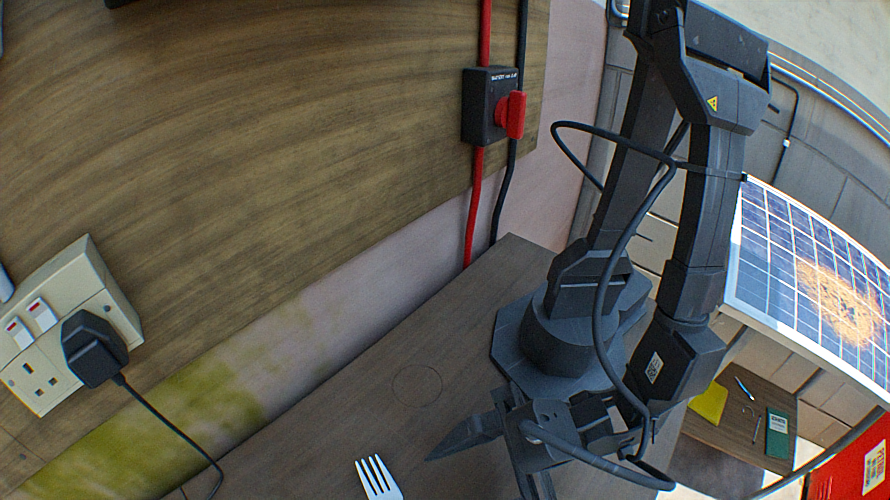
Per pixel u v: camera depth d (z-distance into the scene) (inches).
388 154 13.86
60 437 4.27
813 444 22.58
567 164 36.94
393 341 17.97
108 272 6.05
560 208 41.56
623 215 11.43
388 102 12.60
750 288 18.49
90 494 5.17
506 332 18.02
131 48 4.67
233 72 7.43
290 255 11.86
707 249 6.54
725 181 5.94
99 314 5.26
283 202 10.76
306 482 11.03
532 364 16.18
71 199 4.68
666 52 5.37
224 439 12.31
